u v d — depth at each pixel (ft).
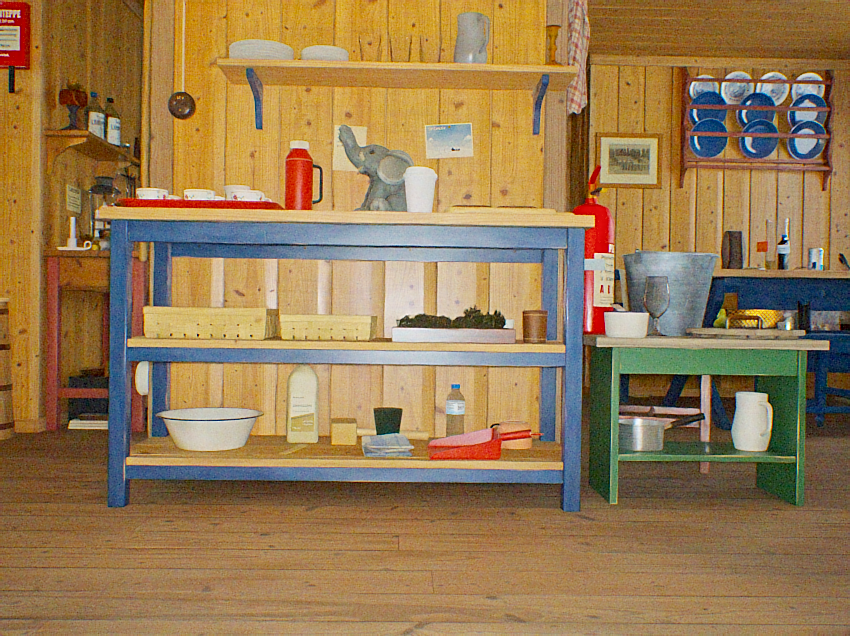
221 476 7.270
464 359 7.301
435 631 4.518
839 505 7.721
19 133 11.435
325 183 8.663
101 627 4.504
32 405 11.459
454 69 7.976
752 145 17.994
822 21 15.769
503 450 7.909
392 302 8.687
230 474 7.272
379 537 6.387
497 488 8.247
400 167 7.849
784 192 18.112
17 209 11.447
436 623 4.635
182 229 7.246
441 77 8.237
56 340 11.643
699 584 5.379
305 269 8.664
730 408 15.823
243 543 6.167
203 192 7.452
